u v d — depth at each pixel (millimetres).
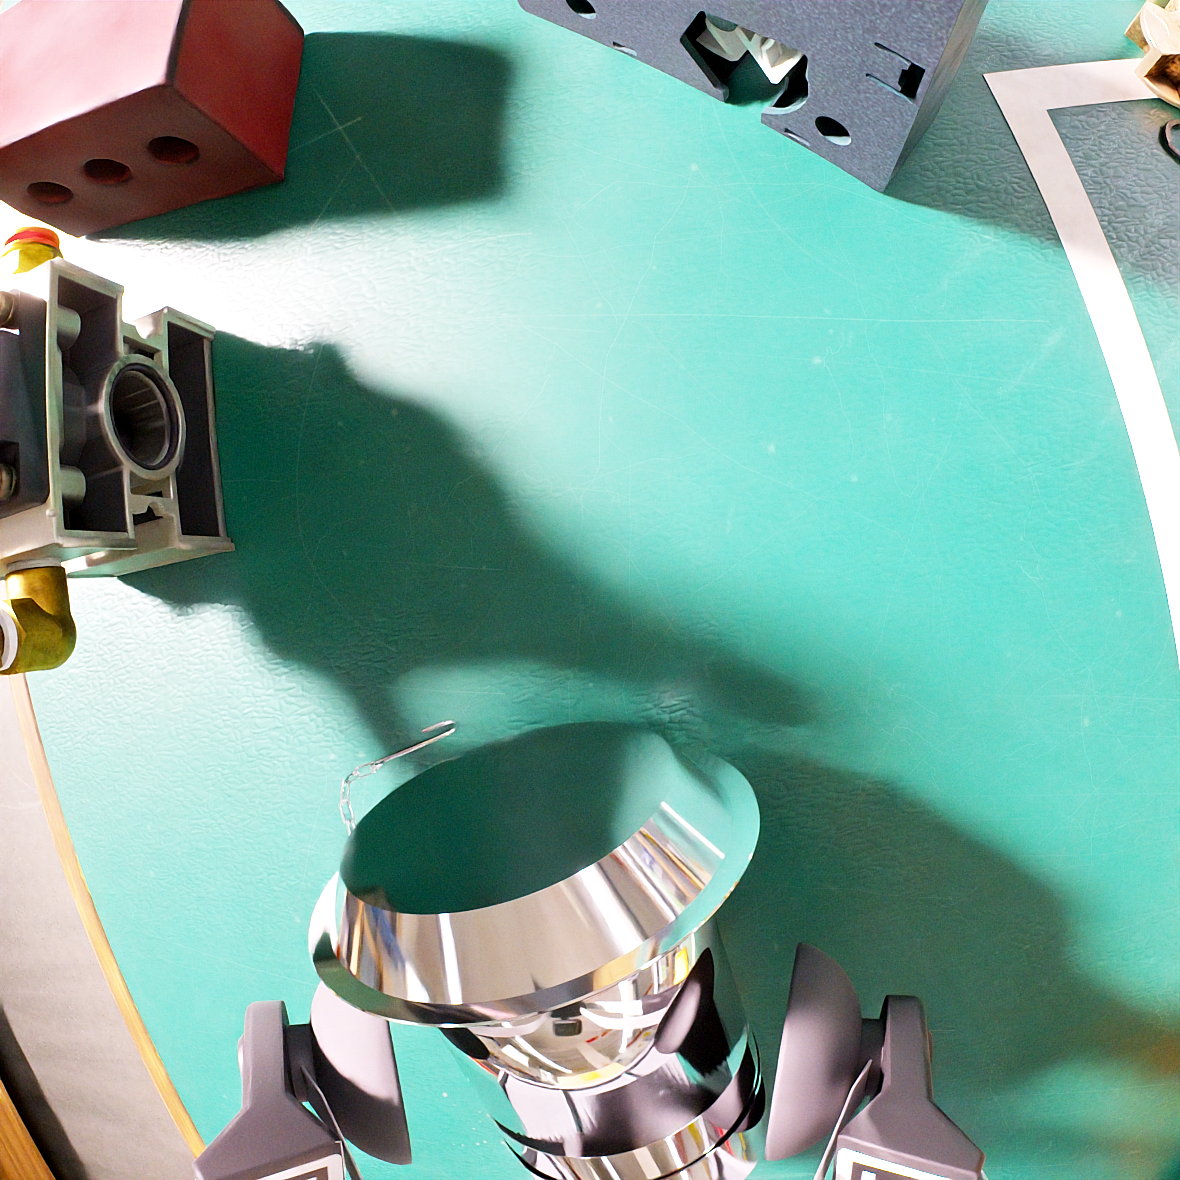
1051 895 142
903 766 147
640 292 154
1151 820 138
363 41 164
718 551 152
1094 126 138
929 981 146
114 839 176
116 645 175
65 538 114
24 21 124
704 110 152
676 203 153
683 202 153
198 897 172
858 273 147
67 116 120
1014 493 143
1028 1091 141
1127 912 138
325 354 165
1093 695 141
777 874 151
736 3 113
